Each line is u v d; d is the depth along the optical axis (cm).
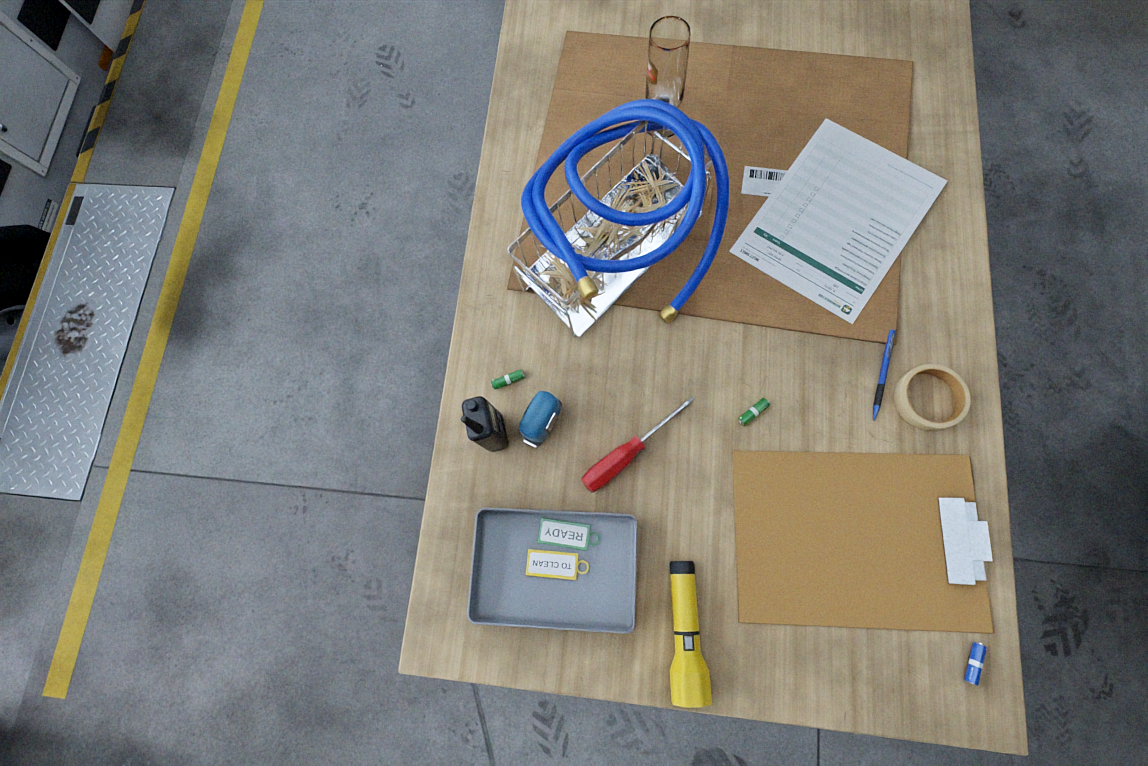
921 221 88.7
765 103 95.5
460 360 88.9
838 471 80.2
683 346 86.7
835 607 75.9
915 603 75.3
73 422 178.7
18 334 187.9
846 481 79.8
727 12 101.1
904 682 73.4
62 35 206.0
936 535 77.1
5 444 178.6
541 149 96.6
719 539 79.4
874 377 83.3
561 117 97.9
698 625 74.6
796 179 91.4
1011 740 71.0
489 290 91.4
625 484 82.3
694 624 73.9
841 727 72.7
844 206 89.7
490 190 95.9
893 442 80.9
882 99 94.0
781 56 97.5
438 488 84.2
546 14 104.1
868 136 92.5
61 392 181.6
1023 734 71.0
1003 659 73.2
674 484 81.7
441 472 84.8
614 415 84.9
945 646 74.1
